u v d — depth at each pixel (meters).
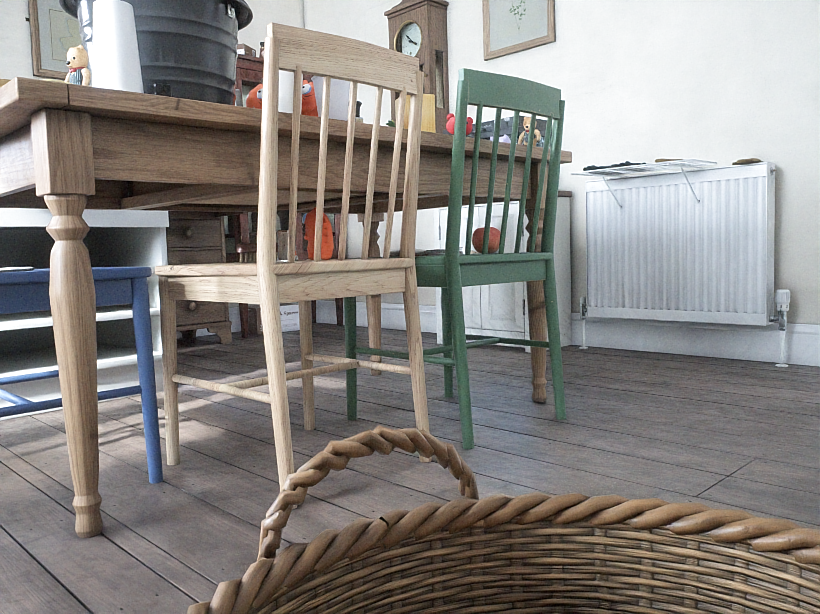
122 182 1.956
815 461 1.467
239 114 1.296
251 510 1.292
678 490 1.325
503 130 3.112
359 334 3.969
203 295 1.445
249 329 4.178
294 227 1.317
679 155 2.876
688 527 0.363
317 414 2.041
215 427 1.926
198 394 2.391
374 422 1.925
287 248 1.465
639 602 0.379
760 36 2.619
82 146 1.140
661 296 2.855
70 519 1.274
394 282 1.515
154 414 1.455
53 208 1.136
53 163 1.110
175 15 1.306
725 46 2.712
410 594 0.372
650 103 2.948
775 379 2.334
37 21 3.470
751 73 2.652
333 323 4.596
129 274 1.403
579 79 3.180
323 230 1.586
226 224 4.215
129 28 1.205
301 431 1.852
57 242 1.146
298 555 0.330
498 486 1.379
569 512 0.384
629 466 1.477
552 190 1.850
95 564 1.082
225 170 1.350
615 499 0.384
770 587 0.343
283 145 1.441
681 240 2.771
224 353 3.370
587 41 3.136
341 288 1.410
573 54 3.192
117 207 1.948
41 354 2.517
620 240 2.961
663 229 2.821
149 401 1.448
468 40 3.625
